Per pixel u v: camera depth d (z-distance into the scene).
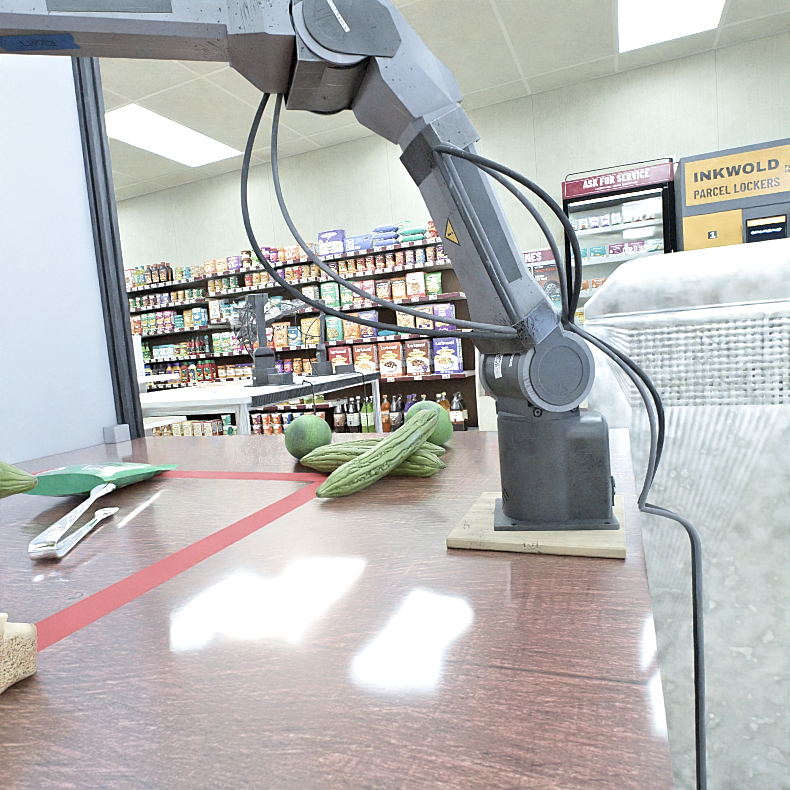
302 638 0.307
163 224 5.621
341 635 0.307
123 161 4.734
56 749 0.231
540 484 0.424
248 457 0.885
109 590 0.395
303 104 0.409
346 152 4.728
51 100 1.115
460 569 0.382
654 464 0.408
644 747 0.206
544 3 2.966
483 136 4.259
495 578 0.363
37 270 1.075
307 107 0.415
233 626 0.327
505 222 0.404
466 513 0.478
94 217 1.185
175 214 5.544
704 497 0.853
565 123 4.017
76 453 1.084
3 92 1.024
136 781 0.209
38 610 0.371
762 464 0.814
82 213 1.173
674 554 0.882
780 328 0.784
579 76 3.860
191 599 0.369
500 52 3.448
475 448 0.804
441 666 0.269
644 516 0.894
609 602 0.318
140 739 0.233
